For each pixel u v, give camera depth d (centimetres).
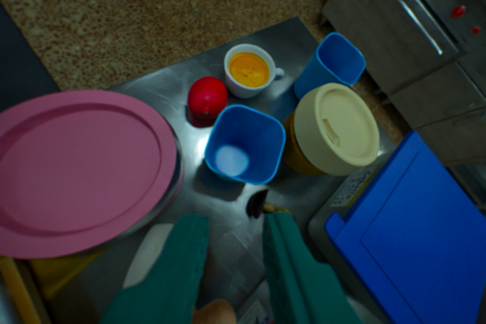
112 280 20.2
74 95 17.6
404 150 25.7
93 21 110.1
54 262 19.3
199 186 25.3
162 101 26.7
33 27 100.1
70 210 16.3
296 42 38.4
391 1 121.0
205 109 23.7
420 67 127.9
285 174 29.8
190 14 132.6
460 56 115.6
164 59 117.6
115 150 18.5
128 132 19.2
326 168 19.6
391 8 122.9
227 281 23.4
